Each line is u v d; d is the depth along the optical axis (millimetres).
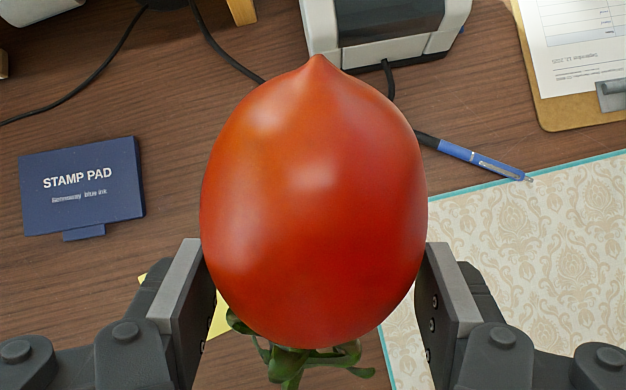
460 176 473
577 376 92
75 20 499
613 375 89
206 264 124
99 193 463
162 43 494
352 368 143
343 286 107
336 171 102
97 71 479
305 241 103
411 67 486
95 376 87
